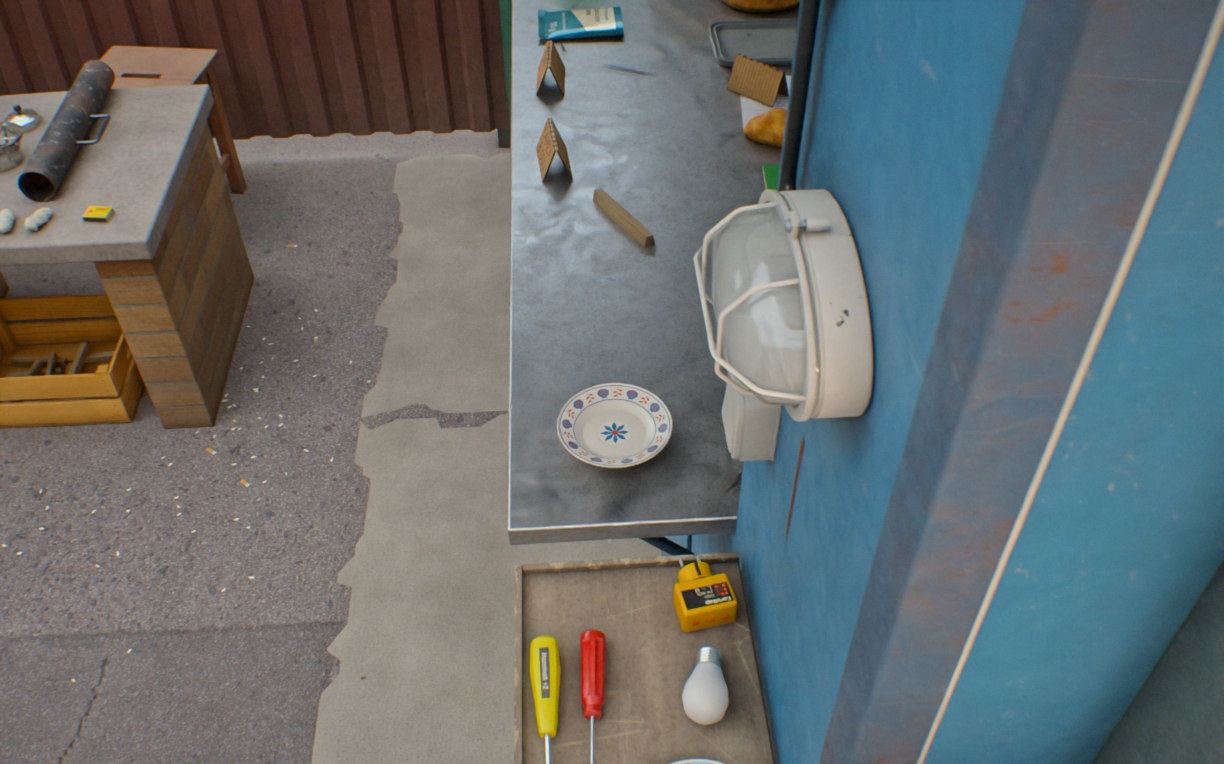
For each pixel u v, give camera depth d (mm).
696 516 1235
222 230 2755
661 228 1626
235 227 2866
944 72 510
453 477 2514
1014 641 651
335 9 3127
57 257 2202
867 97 638
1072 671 683
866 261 654
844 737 751
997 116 441
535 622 1133
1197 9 364
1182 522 580
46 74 3184
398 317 2912
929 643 638
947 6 502
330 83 3307
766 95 1873
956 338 498
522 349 1432
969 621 624
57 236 2201
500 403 2688
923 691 677
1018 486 540
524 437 1320
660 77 1945
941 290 527
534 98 1888
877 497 654
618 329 1463
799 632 907
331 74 3286
